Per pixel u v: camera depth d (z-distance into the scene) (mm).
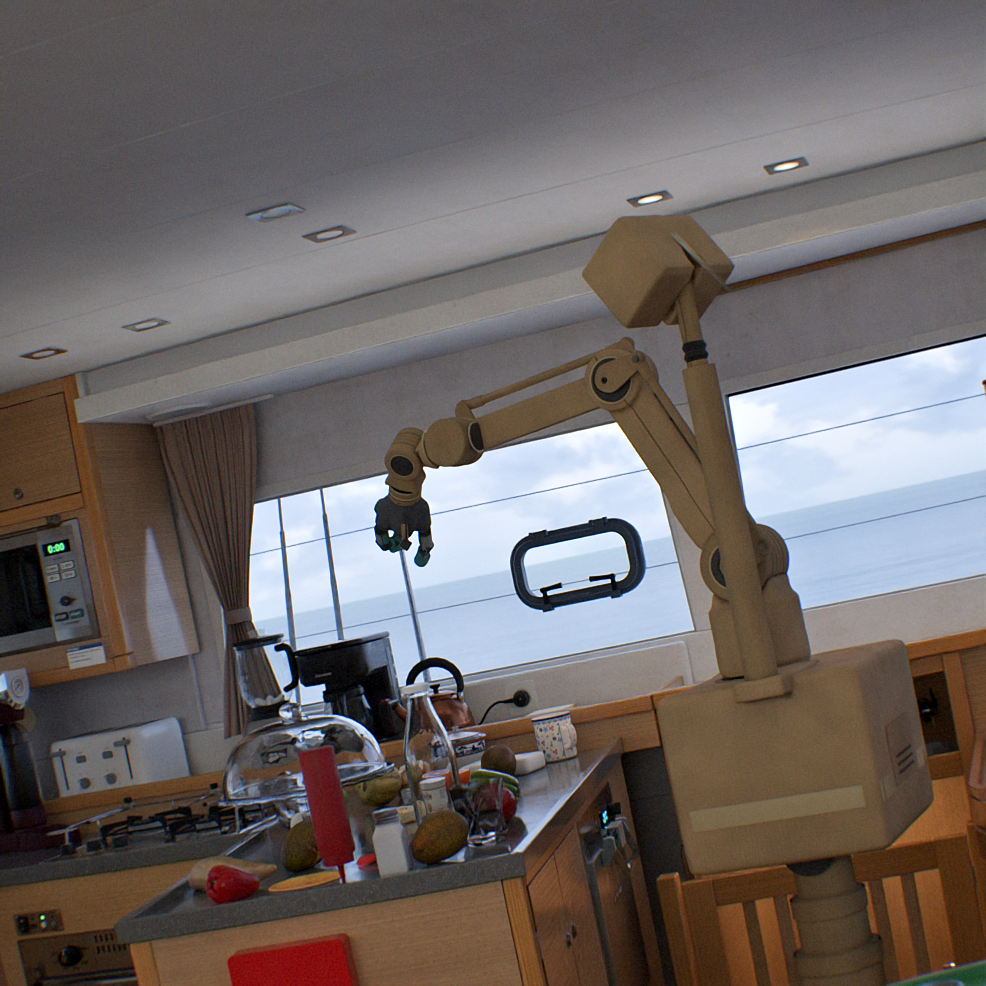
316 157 3014
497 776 3294
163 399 4343
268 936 2777
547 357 4581
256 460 4701
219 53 2383
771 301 4395
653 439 3118
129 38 2244
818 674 2864
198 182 3015
